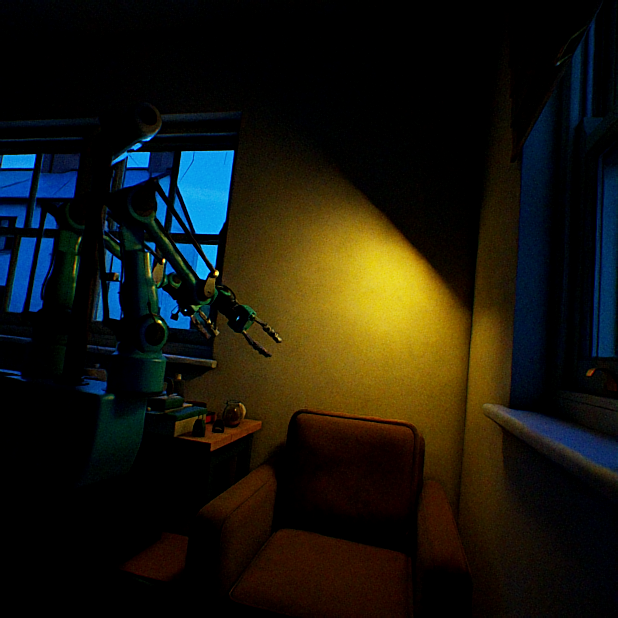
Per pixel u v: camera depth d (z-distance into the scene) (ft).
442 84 6.029
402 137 6.075
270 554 4.098
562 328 3.096
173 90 7.081
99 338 7.182
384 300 5.865
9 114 7.868
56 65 7.742
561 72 2.446
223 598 3.598
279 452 5.954
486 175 5.195
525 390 3.254
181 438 4.486
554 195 3.369
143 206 3.698
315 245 6.187
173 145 7.564
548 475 2.290
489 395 4.024
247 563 4.125
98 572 4.555
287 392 6.028
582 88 3.296
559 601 2.009
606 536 1.622
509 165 3.907
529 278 3.341
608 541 1.604
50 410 3.629
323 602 3.430
